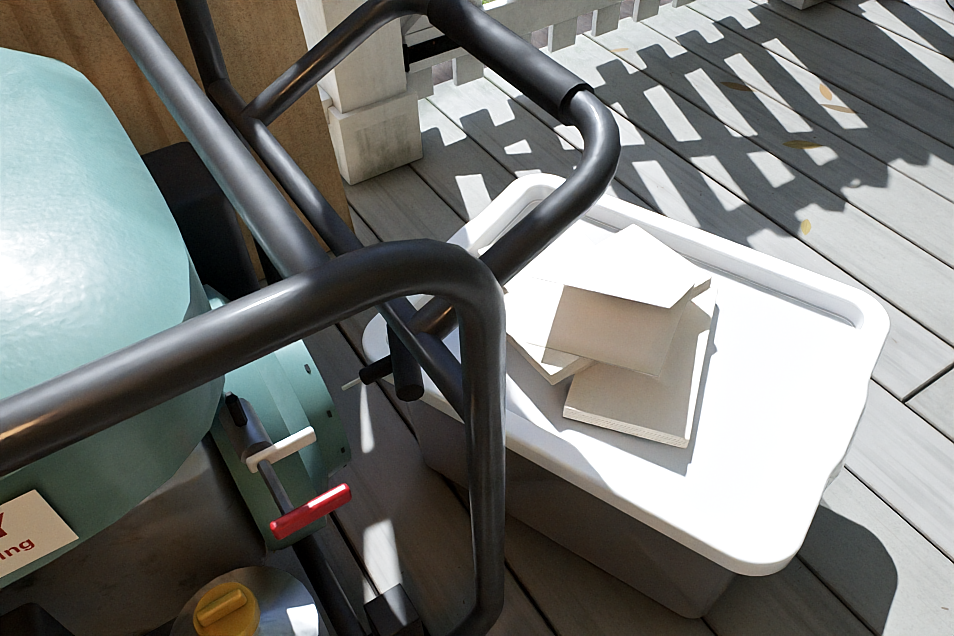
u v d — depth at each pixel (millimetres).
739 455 674
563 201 479
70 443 267
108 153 438
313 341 1046
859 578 805
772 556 582
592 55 1563
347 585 810
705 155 1321
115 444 342
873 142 1338
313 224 564
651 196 1247
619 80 1494
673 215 1214
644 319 710
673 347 735
